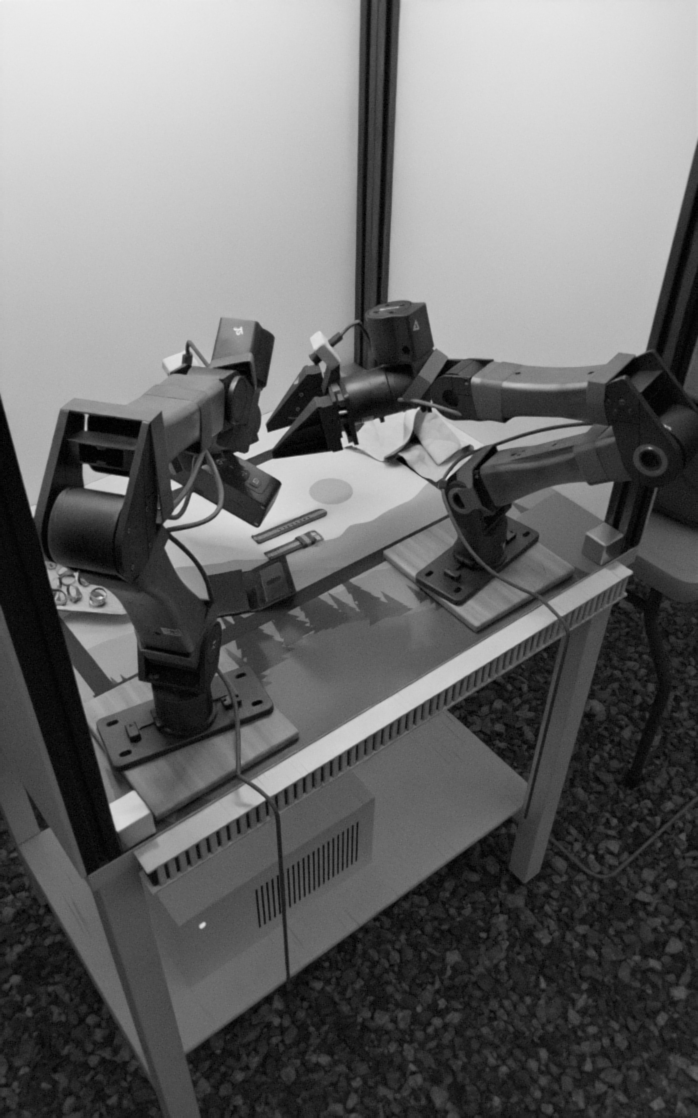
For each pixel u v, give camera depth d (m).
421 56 1.280
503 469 1.131
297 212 1.398
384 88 1.339
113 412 0.750
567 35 1.087
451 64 1.243
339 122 1.360
